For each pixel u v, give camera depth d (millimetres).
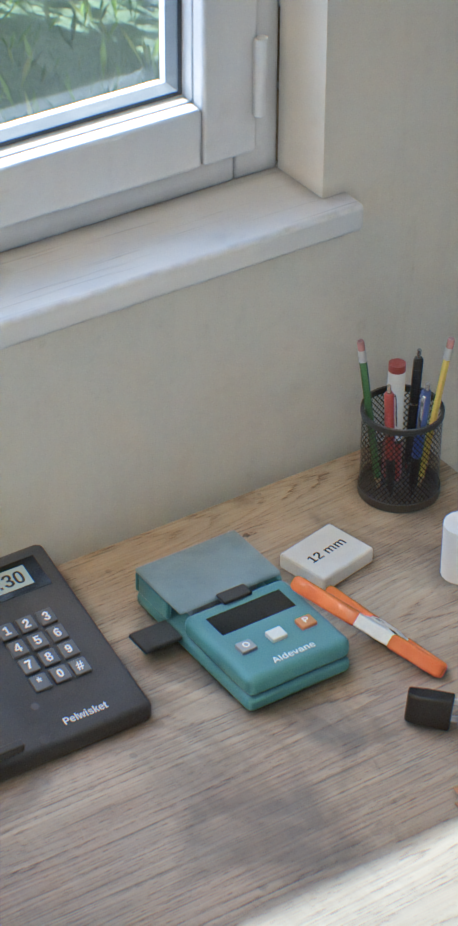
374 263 2428
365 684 2196
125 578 2325
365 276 2430
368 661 2223
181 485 2418
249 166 2380
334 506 2424
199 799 2068
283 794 2074
